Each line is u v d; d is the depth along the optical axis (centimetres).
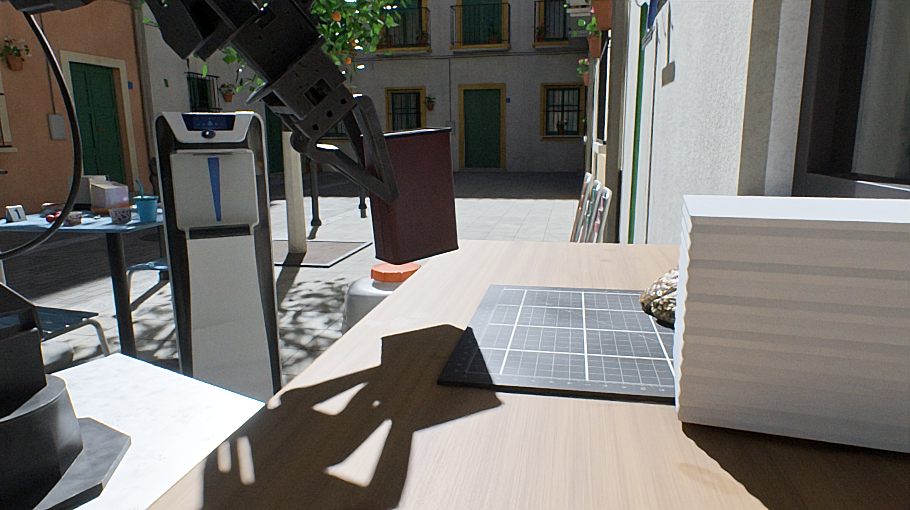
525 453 26.3
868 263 24.4
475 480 24.3
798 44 89.4
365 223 712.7
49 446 52.7
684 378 27.8
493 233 631.1
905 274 24.1
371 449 26.8
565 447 26.7
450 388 33.1
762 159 93.5
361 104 36.9
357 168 38.7
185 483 24.3
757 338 26.3
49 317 207.6
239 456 26.3
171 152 179.1
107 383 76.7
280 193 1099.3
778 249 25.4
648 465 25.2
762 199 32.1
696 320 27.1
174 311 192.1
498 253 70.2
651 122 204.2
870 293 24.6
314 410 30.6
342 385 33.6
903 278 24.1
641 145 232.5
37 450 51.9
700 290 26.8
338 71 33.0
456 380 33.4
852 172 86.3
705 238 26.3
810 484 23.8
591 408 30.5
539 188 1139.8
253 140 189.1
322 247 555.3
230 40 35.8
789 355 26.1
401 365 36.5
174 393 73.5
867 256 24.4
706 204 30.2
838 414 25.9
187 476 24.8
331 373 35.4
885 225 23.9
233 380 199.8
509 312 45.9
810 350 25.7
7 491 50.2
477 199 960.3
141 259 517.5
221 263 185.1
